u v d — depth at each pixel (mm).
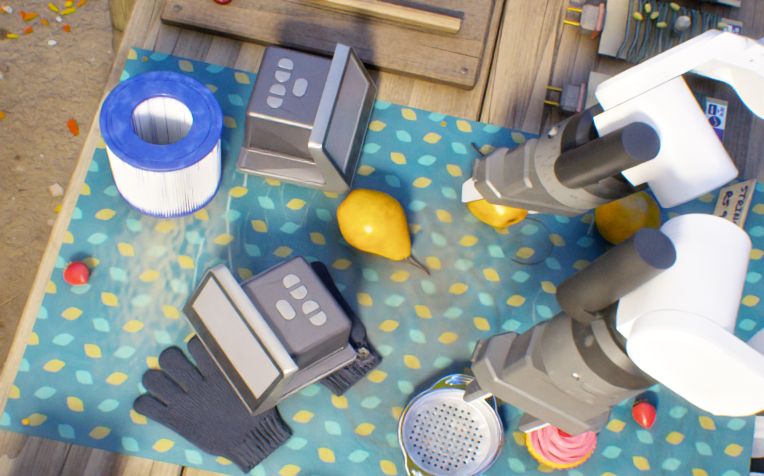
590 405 925
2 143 2023
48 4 2126
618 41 1265
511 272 1173
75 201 1145
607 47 1261
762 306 1192
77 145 2038
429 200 1190
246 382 1052
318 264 1145
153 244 1139
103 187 1154
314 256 1154
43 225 1980
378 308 1143
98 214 1143
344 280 1149
